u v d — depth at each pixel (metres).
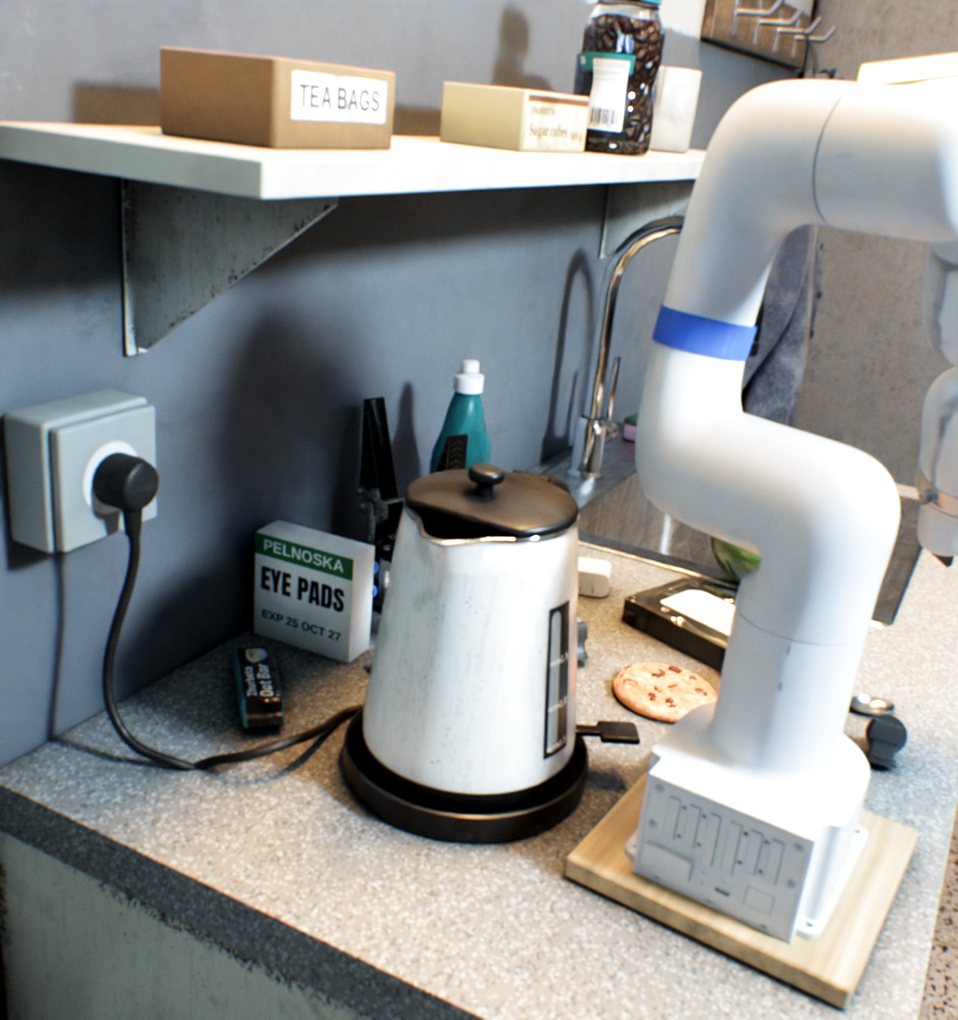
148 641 0.867
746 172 0.629
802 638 0.630
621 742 0.792
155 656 0.879
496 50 1.130
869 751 0.861
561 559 0.706
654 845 0.674
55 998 0.783
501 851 0.722
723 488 0.645
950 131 0.549
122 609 0.744
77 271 0.712
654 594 1.071
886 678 1.007
